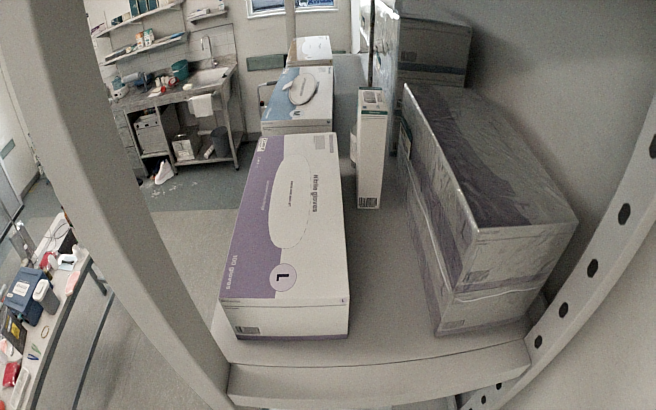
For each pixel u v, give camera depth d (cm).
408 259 33.3
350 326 28.0
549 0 21.5
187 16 261.3
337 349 26.4
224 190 292.6
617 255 13.1
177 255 233.7
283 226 28.1
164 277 15.1
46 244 130.7
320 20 276.2
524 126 30.4
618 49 13.6
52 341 90.4
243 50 291.3
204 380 20.2
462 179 21.5
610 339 15.7
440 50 36.8
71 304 111.7
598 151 18.0
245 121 342.9
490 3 34.1
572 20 18.7
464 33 35.0
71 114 7.6
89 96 8.6
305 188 31.9
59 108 7.0
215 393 22.1
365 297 30.2
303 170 34.2
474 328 25.9
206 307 200.1
